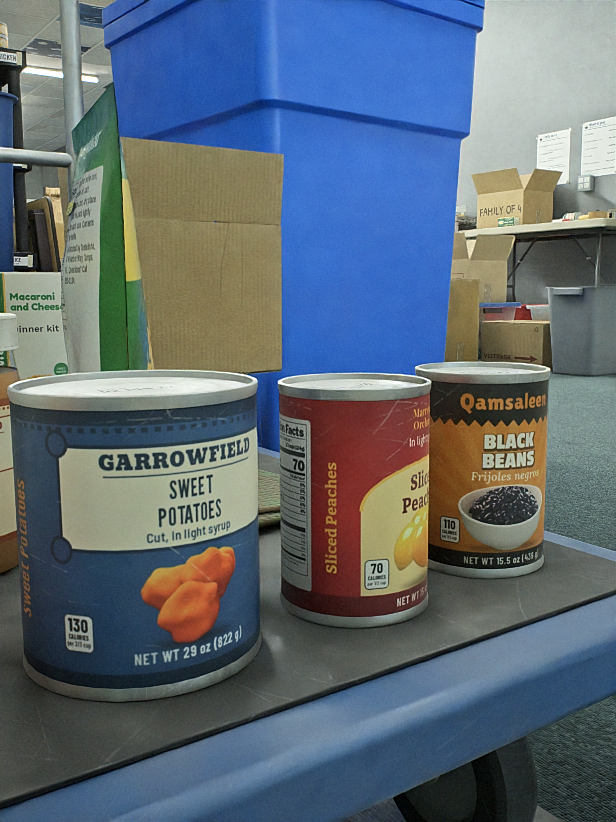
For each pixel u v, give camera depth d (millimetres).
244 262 1262
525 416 436
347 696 322
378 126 1804
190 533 312
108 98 654
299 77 1635
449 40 1886
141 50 1938
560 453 1833
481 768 483
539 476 450
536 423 442
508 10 5898
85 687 314
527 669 349
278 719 305
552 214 5730
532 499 447
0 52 3134
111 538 304
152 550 307
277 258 1296
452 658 355
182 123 1843
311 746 289
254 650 350
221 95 1708
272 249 1288
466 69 1934
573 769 623
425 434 388
